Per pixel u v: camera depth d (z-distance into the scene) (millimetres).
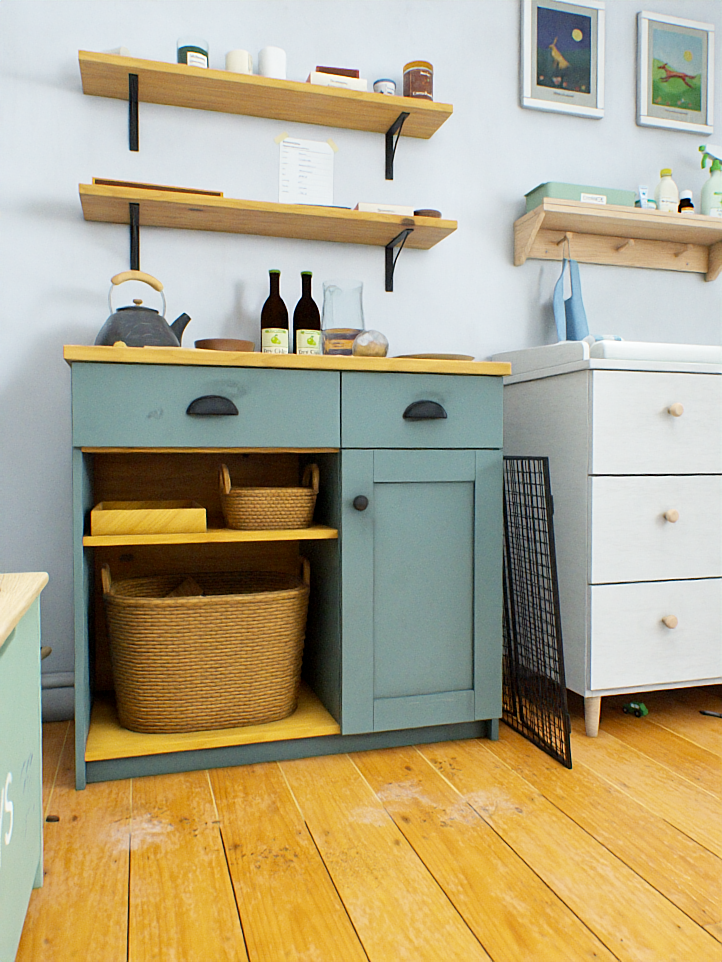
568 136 2244
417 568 1655
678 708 1957
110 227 1878
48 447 1849
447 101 2130
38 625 1128
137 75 1758
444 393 1655
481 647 1696
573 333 2177
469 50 2146
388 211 1956
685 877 1167
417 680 1662
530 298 2220
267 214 1816
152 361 1465
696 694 2073
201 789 1479
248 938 1019
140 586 1840
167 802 1424
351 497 1600
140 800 1432
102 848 1255
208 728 1591
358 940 1015
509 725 1820
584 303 2273
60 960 975
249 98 1875
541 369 1894
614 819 1355
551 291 2240
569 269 2256
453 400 1662
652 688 1784
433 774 1549
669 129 2337
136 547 1890
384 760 1621
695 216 2177
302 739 1633
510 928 1041
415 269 2114
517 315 2209
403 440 1630
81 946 1003
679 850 1248
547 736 1685
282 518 1615
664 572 1764
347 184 2052
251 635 1599
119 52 1747
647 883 1151
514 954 986
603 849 1251
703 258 2373
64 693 1858
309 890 1133
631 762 1609
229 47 1952
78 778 1473
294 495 1614
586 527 1722
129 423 1466
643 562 1747
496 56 2170
